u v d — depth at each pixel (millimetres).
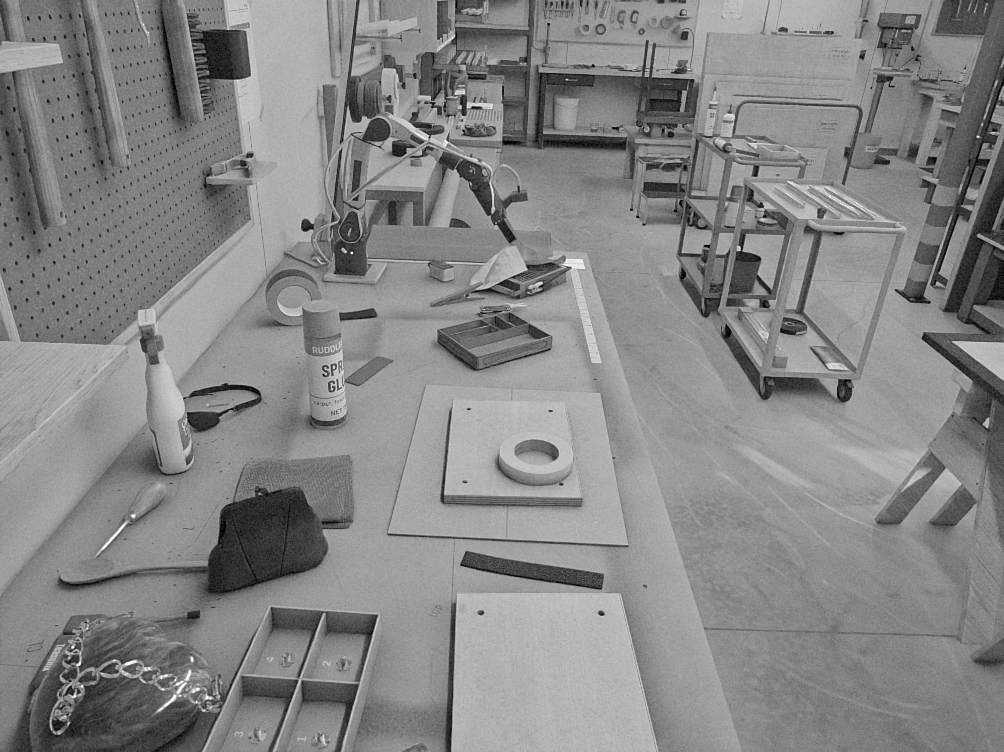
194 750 759
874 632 2113
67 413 765
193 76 1321
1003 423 1987
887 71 8143
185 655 787
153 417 1129
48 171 917
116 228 1161
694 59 8616
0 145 885
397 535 1071
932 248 4421
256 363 1537
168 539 1043
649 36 8476
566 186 6934
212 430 1301
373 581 986
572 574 1010
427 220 4204
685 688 852
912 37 8503
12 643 871
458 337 1636
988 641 1975
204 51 1363
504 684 826
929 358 3807
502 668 846
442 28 3956
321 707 806
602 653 871
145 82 1239
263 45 1918
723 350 3792
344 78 1927
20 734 767
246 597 951
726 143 3930
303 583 977
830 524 2548
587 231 5625
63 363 837
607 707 805
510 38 8511
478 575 1004
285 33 2107
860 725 1836
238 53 1454
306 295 1885
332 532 1071
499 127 4383
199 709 763
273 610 889
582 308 1881
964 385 1984
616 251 5209
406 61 3806
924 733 1823
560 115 8522
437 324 1755
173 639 886
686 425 3105
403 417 1367
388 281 1999
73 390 783
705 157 5999
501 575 1006
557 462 1175
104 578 958
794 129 5660
